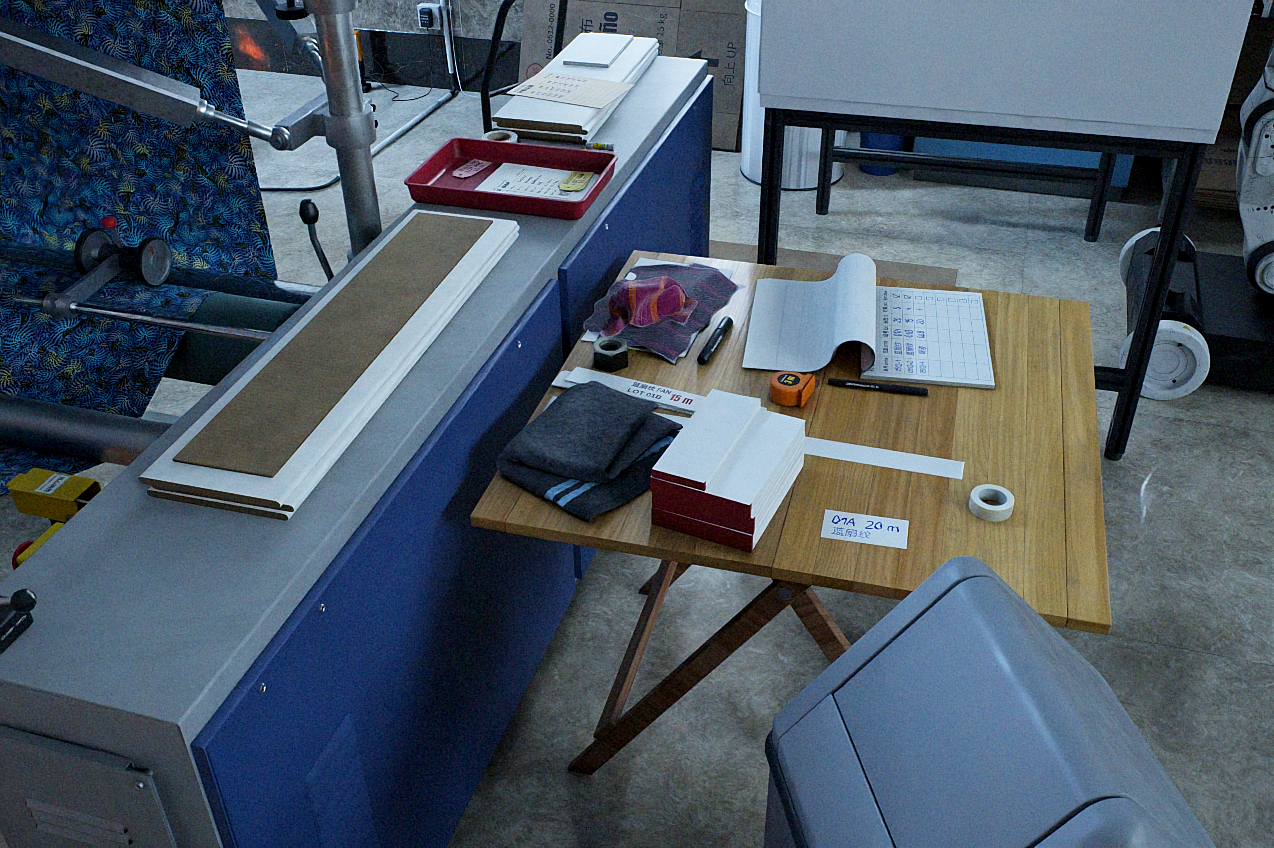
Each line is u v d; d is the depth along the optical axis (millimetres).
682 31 4196
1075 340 1882
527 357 1796
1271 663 2212
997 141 2398
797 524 1515
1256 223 2862
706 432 1533
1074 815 954
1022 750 1013
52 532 1389
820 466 1615
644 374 1809
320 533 1322
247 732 1189
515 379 1761
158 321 1765
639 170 2230
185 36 1874
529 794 1983
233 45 4984
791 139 3874
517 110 2289
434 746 1680
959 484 1580
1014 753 1017
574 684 2182
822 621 1715
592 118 2279
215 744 1137
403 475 1462
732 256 3574
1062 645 1220
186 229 2087
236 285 2022
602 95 2350
